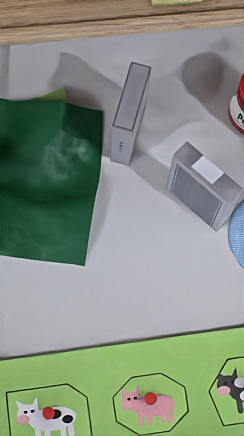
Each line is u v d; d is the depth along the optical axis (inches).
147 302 34.68
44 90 37.12
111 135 36.62
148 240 35.39
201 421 33.02
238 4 34.26
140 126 36.68
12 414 32.97
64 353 33.63
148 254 35.23
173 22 33.74
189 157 32.58
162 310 34.61
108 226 35.52
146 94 35.00
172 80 37.37
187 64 37.60
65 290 34.75
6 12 33.95
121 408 33.11
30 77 37.27
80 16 33.97
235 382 33.47
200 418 33.05
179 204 35.84
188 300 34.74
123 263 35.10
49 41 34.15
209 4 34.23
